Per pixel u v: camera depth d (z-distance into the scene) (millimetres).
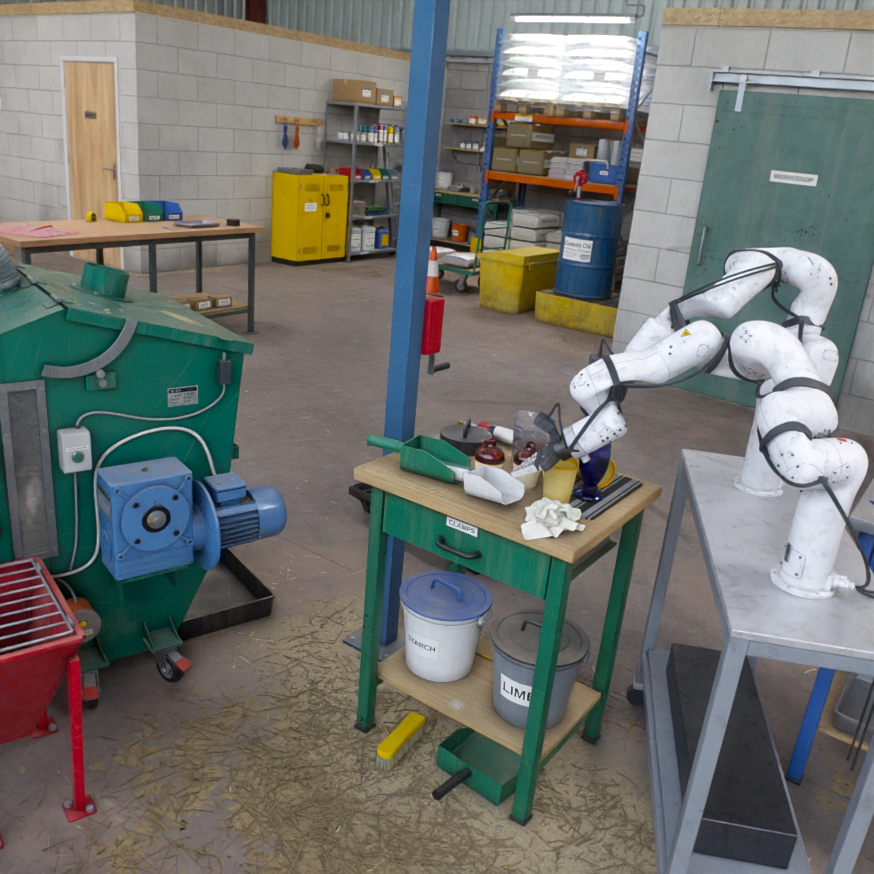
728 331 5944
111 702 2485
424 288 2475
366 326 7356
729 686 1547
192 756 2301
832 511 1586
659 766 2110
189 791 2185
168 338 2308
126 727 2391
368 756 2362
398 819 2160
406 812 2184
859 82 5116
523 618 2338
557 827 2179
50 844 1984
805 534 1622
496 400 5648
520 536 1911
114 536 2225
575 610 3211
